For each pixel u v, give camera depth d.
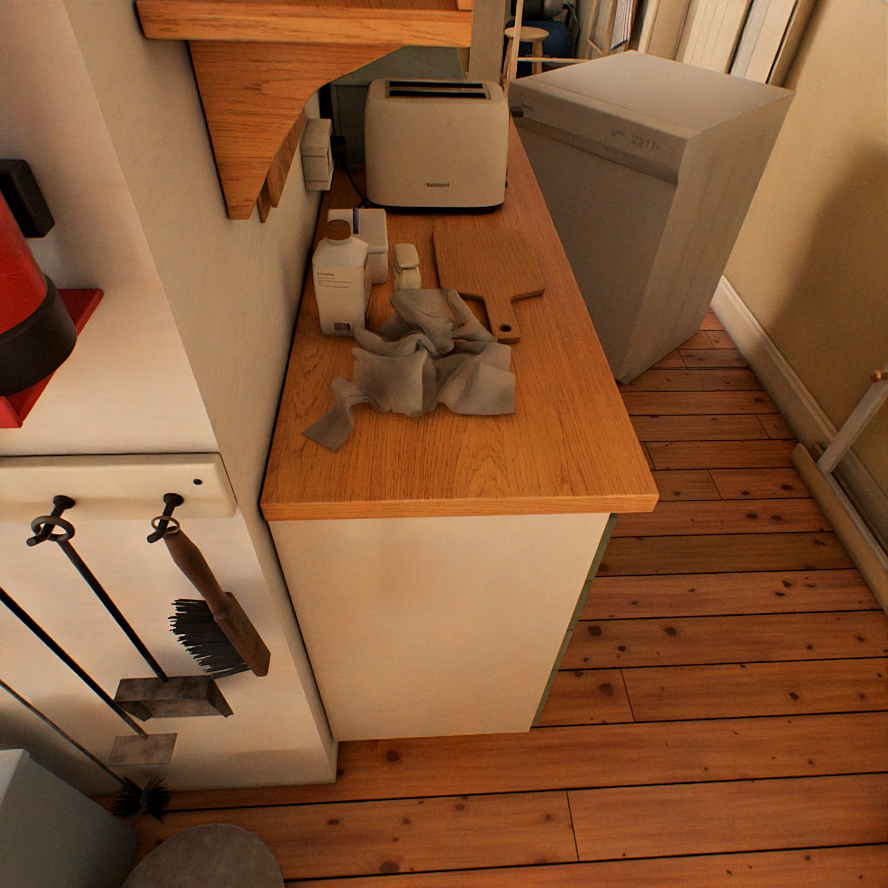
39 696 0.861
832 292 1.868
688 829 1.210
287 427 0.724
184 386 0.469
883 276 1.667
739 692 1.410
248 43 0.458
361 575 0.771
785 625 1.536
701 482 1.871
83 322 0.380
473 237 1.053
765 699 1.401
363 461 0.689
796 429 2.025
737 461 1.941
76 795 0.934
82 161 0.346
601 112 1.645
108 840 1.029
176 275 0.431
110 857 1.035
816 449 1.896
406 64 1.226
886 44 1.645
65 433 0.498
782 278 2.115
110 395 0.471
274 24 0.378
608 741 1.323
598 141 1.694
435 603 0.834
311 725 1.004
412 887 1.128
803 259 2.002
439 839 1.183
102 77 0.330
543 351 0.850
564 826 1.206
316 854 1.159
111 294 0.408
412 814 1.211
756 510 1.800
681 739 1.331
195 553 0.549
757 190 2.256
